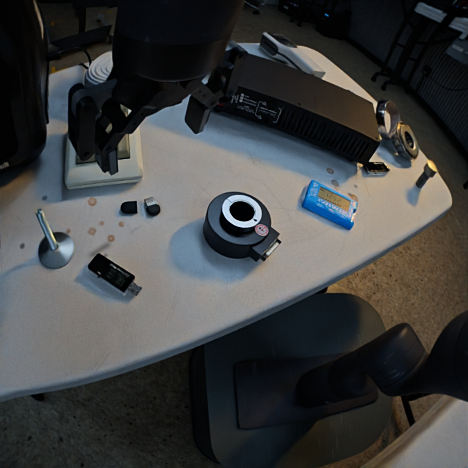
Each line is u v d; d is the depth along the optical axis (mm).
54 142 453
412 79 2332
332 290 1130
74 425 704
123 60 162
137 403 807
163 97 206
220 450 530
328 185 510
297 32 2544
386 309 1128
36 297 325
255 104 506
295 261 421
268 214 409
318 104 503
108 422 747
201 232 417
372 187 533
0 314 297
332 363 527
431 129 2125
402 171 586
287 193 481
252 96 495
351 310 761
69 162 395
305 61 639
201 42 151
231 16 142
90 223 392
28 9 232
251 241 383
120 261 374
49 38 1742
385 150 610
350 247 451
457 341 193
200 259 397
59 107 500
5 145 333
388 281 1199
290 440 562
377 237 473
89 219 395
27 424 654
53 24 2068
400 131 576
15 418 653
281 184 489
